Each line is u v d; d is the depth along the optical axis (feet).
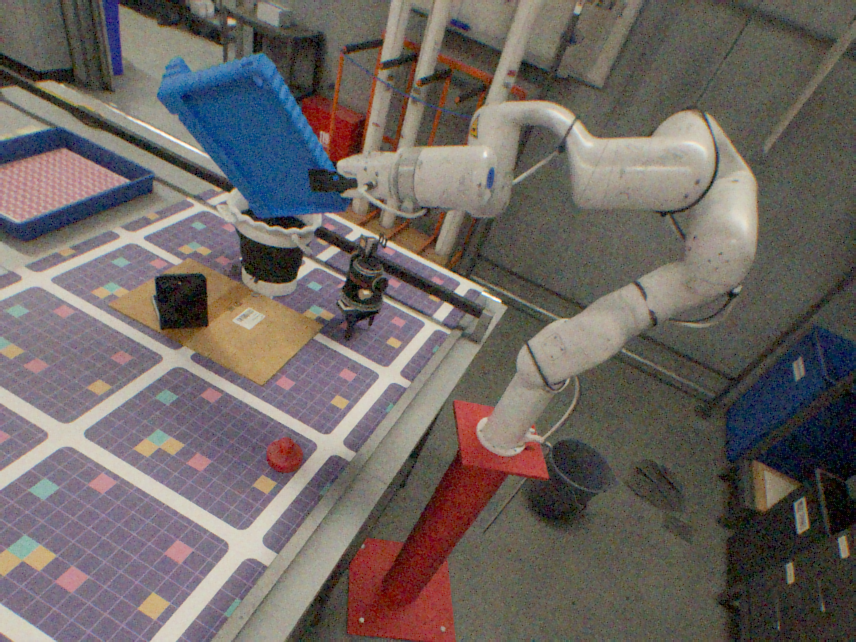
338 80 8.316
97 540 2.547
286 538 2.804
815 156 7.567
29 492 2.619
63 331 3.367
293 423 3.342
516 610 6.298
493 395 8.848
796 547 6.402
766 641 5.835
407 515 6.807
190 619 2.416
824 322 8.848
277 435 3.247
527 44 7.777
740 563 7.335
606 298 2.712
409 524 6.724
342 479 3.091
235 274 4.181
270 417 3.327
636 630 6.531
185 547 2.634
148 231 4.302
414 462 6.520
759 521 7.413
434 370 3.993
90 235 4.081
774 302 8.992
